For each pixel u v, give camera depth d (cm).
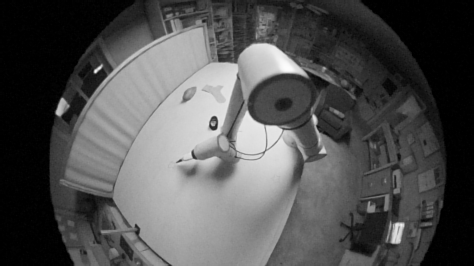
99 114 23.8
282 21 128.9
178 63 67.2
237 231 50.9
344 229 125.2
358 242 78.7
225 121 43.4
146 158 61.0
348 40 83.0
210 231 50.3
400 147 76.0
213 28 82.7
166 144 64.4
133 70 32.8
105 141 36.8
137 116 59.9
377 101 148.6
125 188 53.0
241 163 61.8
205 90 80.0
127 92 39.5
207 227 50.8
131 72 32.2
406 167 55.4
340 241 115.8
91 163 26.2
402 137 72.7
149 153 62.2
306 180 150.1
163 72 60.0
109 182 47.2
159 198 53.6
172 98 79.4
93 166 28.5
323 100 132.6
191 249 46.2
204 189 56.8
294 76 10.4
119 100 36.1
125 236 41.2
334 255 111.6
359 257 74.0
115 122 40.6
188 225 50.4
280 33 173.4
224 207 54.5
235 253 47.1
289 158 63.6
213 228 50.9
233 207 54.7
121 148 54.8
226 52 153.2
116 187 52.1
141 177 56.7
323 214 134.8
